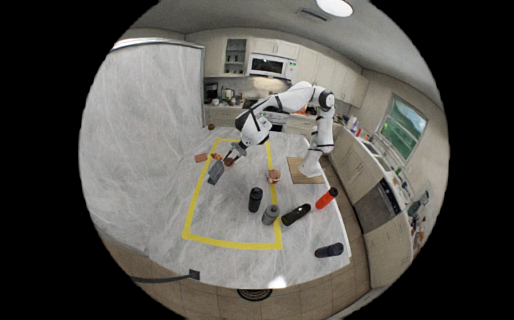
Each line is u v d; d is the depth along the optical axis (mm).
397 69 485
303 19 676
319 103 504
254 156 1026
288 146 1223
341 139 2005
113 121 157
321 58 1371
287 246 490
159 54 286
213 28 1079
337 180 2028
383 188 949
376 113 1502
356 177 1535
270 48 1307
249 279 317
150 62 256
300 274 347
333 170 2246
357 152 1564
